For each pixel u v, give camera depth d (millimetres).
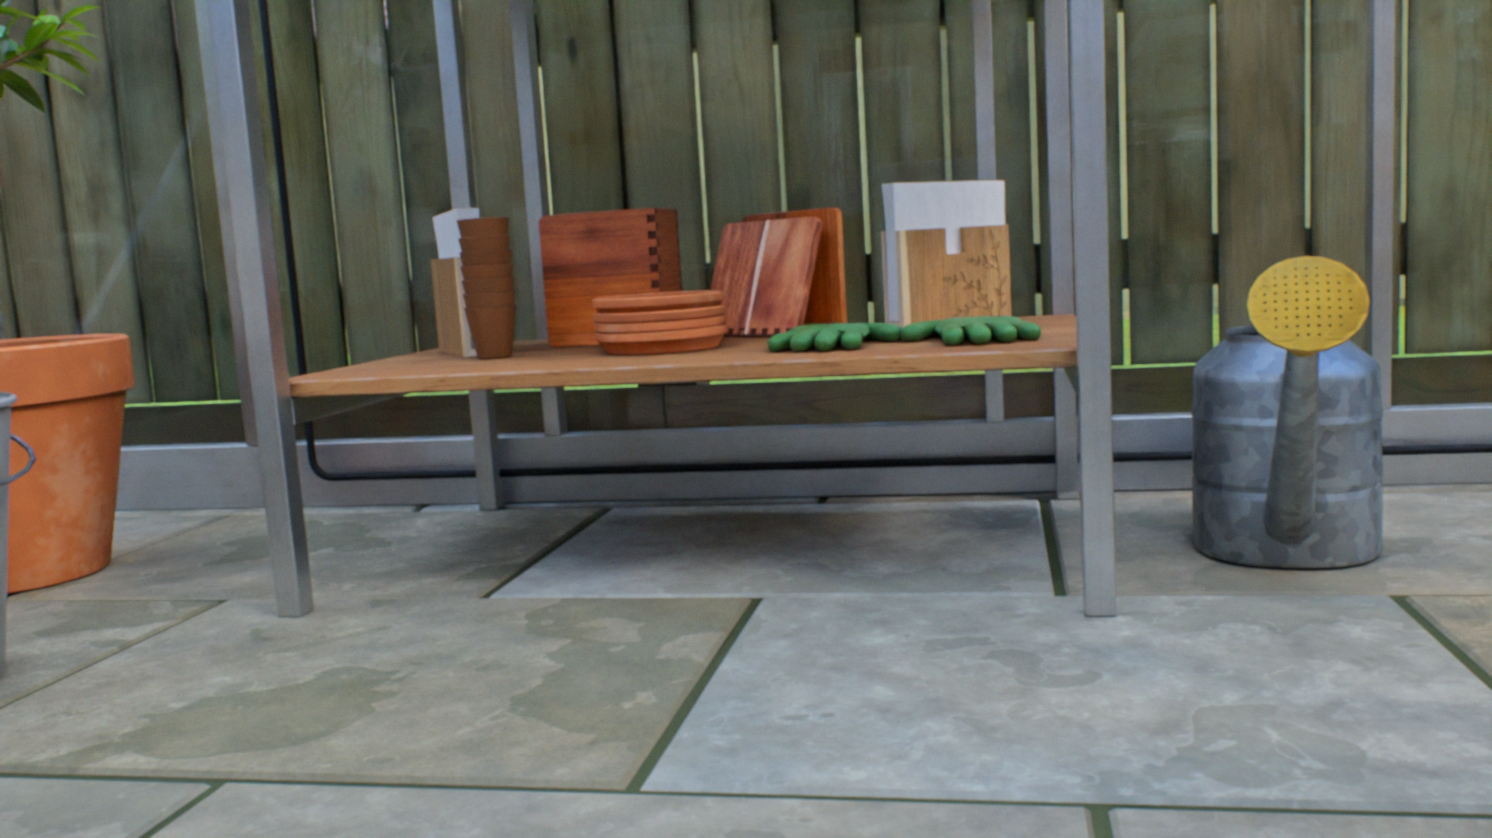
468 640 1181
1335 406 1224
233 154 1235
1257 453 1251
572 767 870
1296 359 962
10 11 1442
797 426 1766
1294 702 910
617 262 1526
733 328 1567
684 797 812
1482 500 1505
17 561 1467
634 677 1049
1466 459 1590
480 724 962
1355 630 1059
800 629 1154
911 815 767
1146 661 1014
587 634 1177
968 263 1527
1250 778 790
